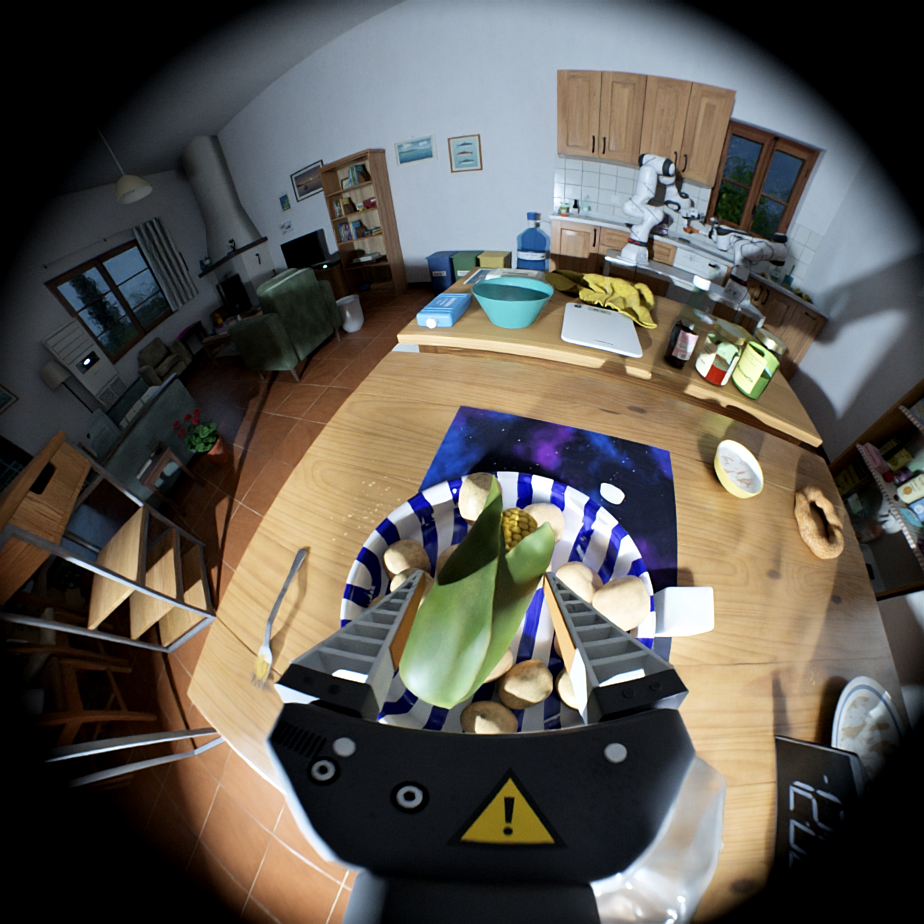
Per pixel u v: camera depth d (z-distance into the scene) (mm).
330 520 345
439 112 1155
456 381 492
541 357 529
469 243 2302
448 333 567
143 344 2030
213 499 1294
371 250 2550
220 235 2084
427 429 427
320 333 1905
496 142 1351
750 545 262
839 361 846
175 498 1323
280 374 2030
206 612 818
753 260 759
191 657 728
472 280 791
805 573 210
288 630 257
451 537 311
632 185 1319
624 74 508
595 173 1359
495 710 169
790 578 215
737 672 173
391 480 376
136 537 615
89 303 1091
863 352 626
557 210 1764
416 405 462
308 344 1827
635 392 453
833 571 192
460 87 932
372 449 412
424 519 308
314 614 271
